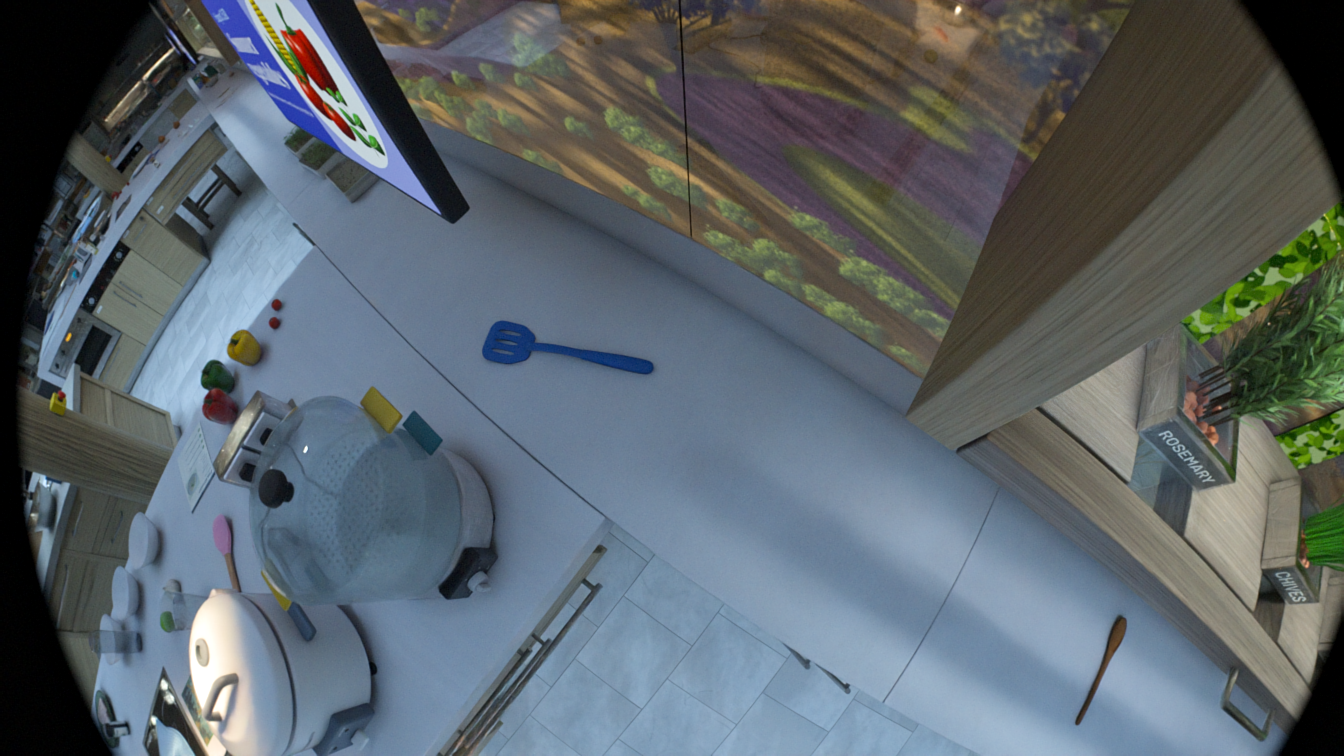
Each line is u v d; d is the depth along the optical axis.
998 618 0.581
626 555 1.509
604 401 0.721
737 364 0.737
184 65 2.921
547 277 0.808
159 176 1.414
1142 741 0.453
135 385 1.856
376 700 0.548
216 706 0.309
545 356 0.751
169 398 1.793
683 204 0.615
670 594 1.462
